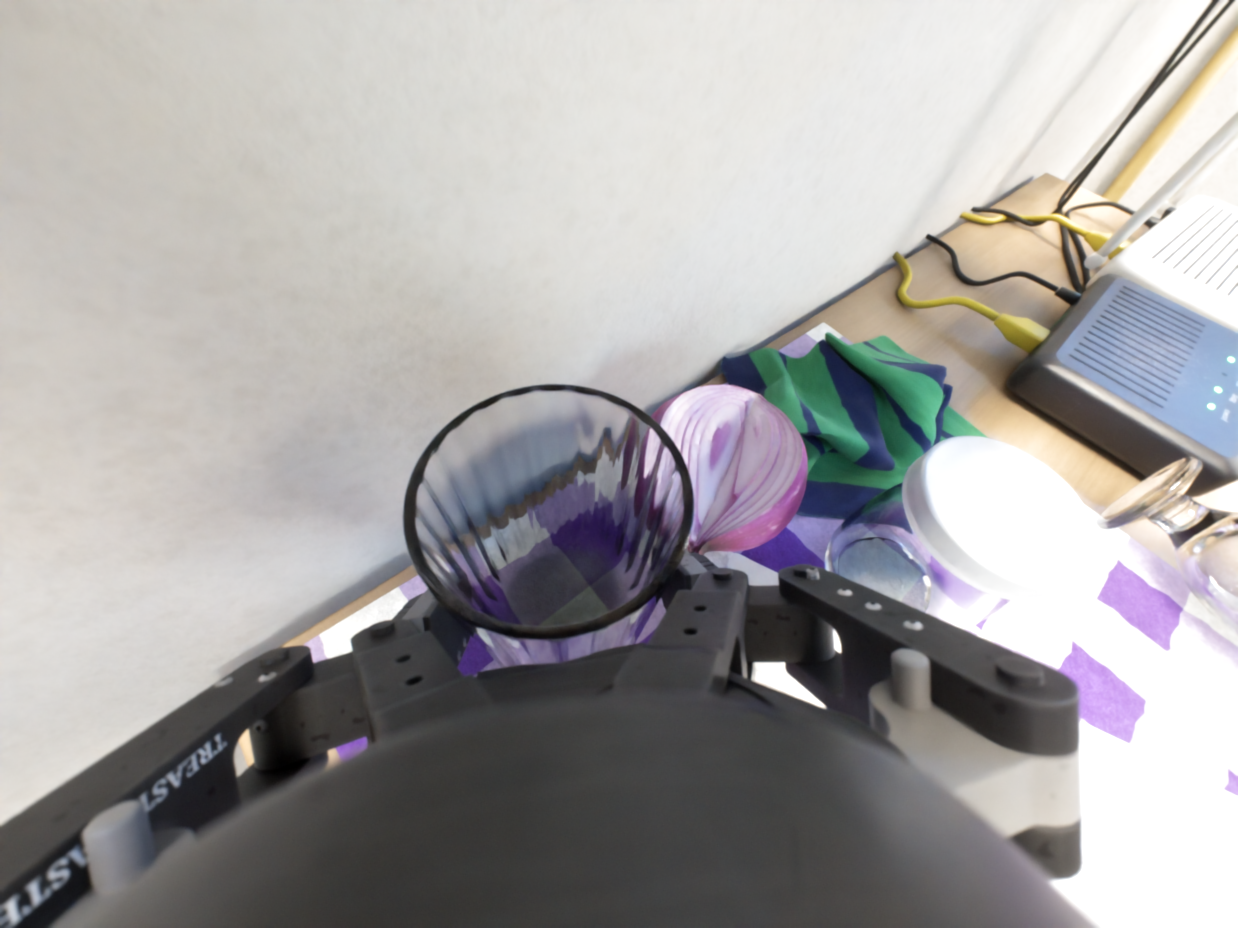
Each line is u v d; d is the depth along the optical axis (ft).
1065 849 0.190
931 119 0.806
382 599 0.603
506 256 0.426
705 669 0.192
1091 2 0.917
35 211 0.228
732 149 0.527
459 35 0.291
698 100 0.448
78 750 0.498
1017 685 0.198
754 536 0.555
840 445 0.739
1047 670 0.206
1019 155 1.336
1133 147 2.076
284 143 0.272
